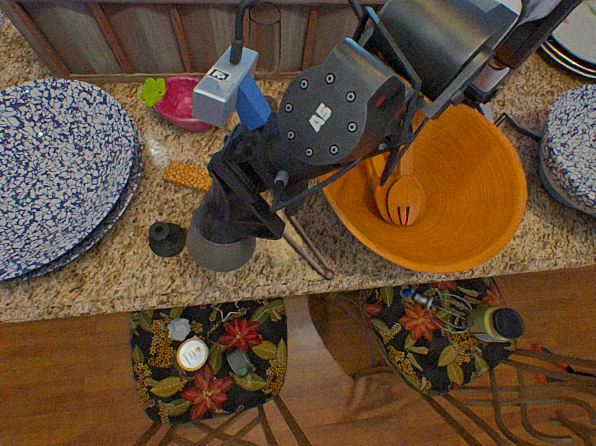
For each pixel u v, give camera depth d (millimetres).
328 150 189
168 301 553
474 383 1403
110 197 528
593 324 1545
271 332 825
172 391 757
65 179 586
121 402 1263
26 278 499
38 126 602
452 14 202
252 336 815
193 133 666
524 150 727
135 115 669
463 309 889
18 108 585
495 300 908
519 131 742
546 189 694
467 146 600
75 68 663
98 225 555
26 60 694
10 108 581
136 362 779
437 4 205
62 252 481
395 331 853
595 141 707
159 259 569
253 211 287
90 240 532
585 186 680
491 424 1352
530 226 659
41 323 1336
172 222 595
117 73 686
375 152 255
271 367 796
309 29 627
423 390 822
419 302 863
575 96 657
